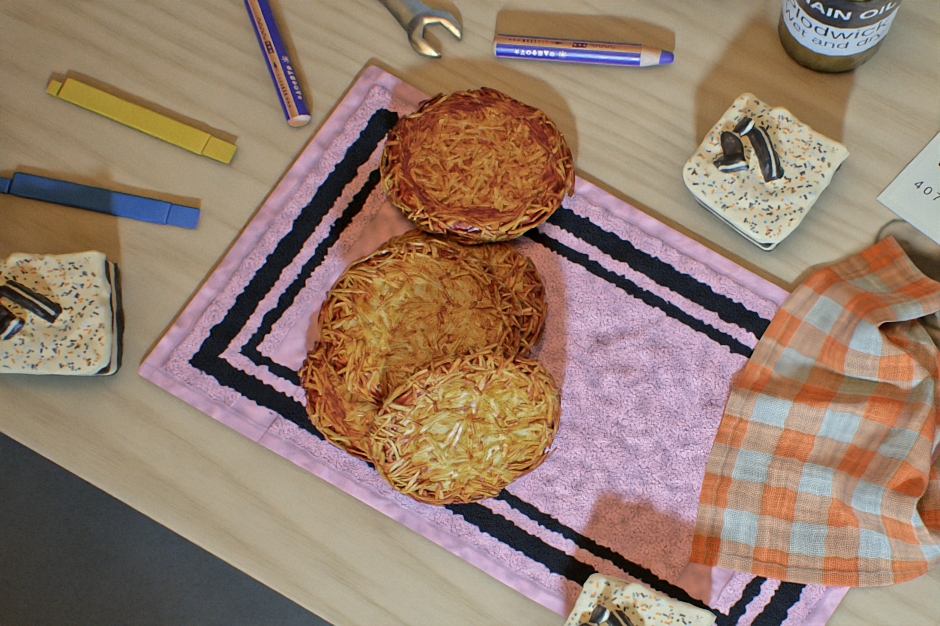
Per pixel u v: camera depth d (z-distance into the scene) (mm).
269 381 915
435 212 890
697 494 900
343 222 931
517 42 937
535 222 903
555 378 913
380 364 858
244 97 950
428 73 951
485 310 873
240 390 915
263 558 902
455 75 950
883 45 949
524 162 911
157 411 917
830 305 907
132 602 1793
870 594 893
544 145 917
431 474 861
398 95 944
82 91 946
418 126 915
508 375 844
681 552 894
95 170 943
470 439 855
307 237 930
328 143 940
